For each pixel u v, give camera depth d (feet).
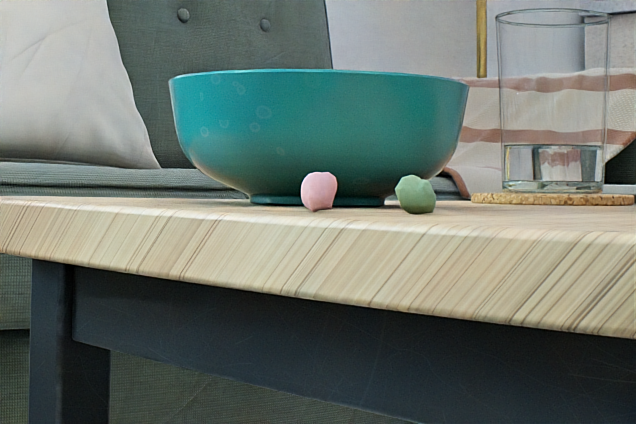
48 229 1.596
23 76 4.744
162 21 5.991
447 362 1.136
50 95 4.767
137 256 1.409
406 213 1.367
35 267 1.826
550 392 1.023
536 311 0.908
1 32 4.807
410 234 1.036
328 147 1.571
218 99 1.632
